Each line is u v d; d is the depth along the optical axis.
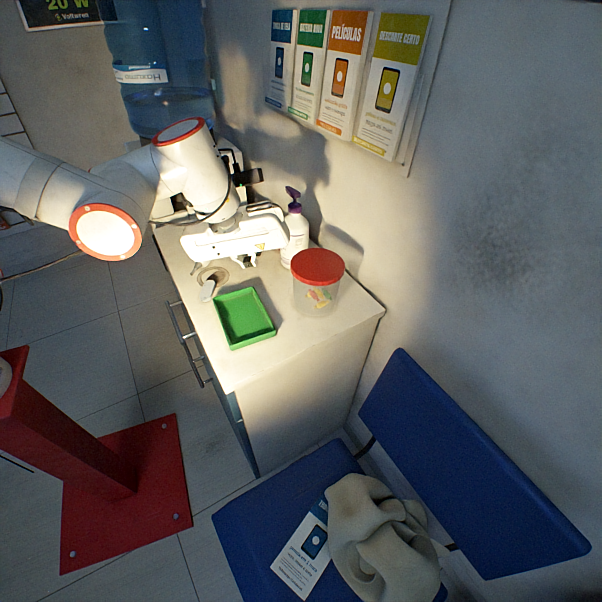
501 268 0.441
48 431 0.668
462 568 0.839
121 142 1.771
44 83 1.393
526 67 0.317
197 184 0.429
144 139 0.877
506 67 0.335
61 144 1.604
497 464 0.459
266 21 0.706
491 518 0.487
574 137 0.306
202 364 1.486
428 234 0.539
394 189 0.568
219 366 0.580
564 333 0.392
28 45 1.264
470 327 0.531
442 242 0.519
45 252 1.908
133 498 1.047
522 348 0.456
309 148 0.758
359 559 0.655
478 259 0.470
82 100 1.532
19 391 0.607
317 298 0.685
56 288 1.815
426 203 0.517
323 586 0.617
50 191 0.303
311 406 0.875
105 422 1.252
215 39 0.992
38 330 1.577
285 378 0.672
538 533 0.419
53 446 0.681
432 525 0.909
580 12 0.255
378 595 0.579
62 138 1.589
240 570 0.641
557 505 0.485
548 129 0.325
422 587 0.569
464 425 0.500
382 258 0.673
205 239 0.545
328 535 0.652
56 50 1.337
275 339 0.632
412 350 0.698
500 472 0.457
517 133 0.355
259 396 0.660
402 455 0.651
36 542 0.926
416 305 0.633
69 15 1.272
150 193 0.403
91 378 1.396
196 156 0.402
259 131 0.962
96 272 1.937
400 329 0.709
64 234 1.910
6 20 1.161
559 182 0.336
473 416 0.599
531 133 0.342
